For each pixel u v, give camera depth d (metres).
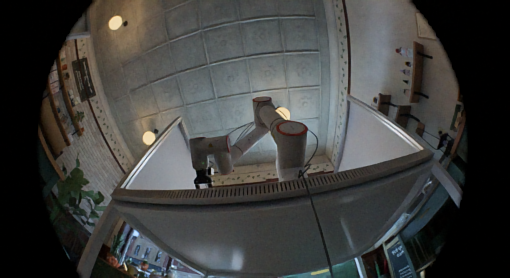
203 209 0.448
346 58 1.753
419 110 0.758
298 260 0.913
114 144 2.638
